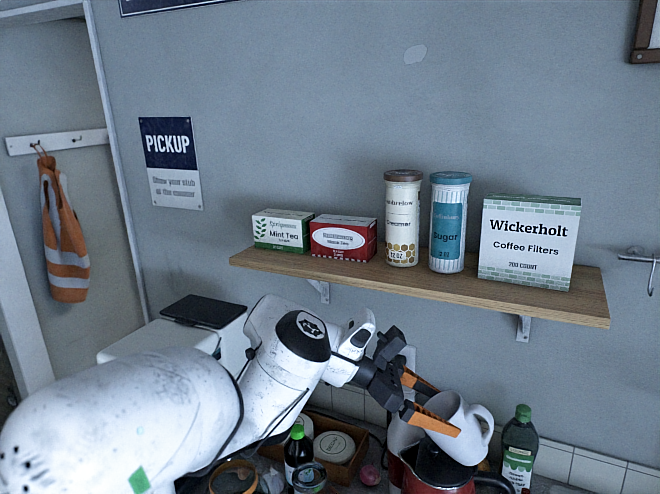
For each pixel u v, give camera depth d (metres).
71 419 0.279
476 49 0.820
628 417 0.904
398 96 0.911
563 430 0.976
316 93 0.989
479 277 0.811
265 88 1.043
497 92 0.827
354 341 0.664
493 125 0.848
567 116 0.789
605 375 0.899
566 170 0.816
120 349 0.969
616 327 0.861
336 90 0.966
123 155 1.329
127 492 0.299
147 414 0.312
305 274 0.883
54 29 2.076
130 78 1.221
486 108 0.844
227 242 1.249
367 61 0.917
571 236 0.717
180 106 1.174
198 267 1.334
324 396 1.254
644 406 0.884
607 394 0.909
